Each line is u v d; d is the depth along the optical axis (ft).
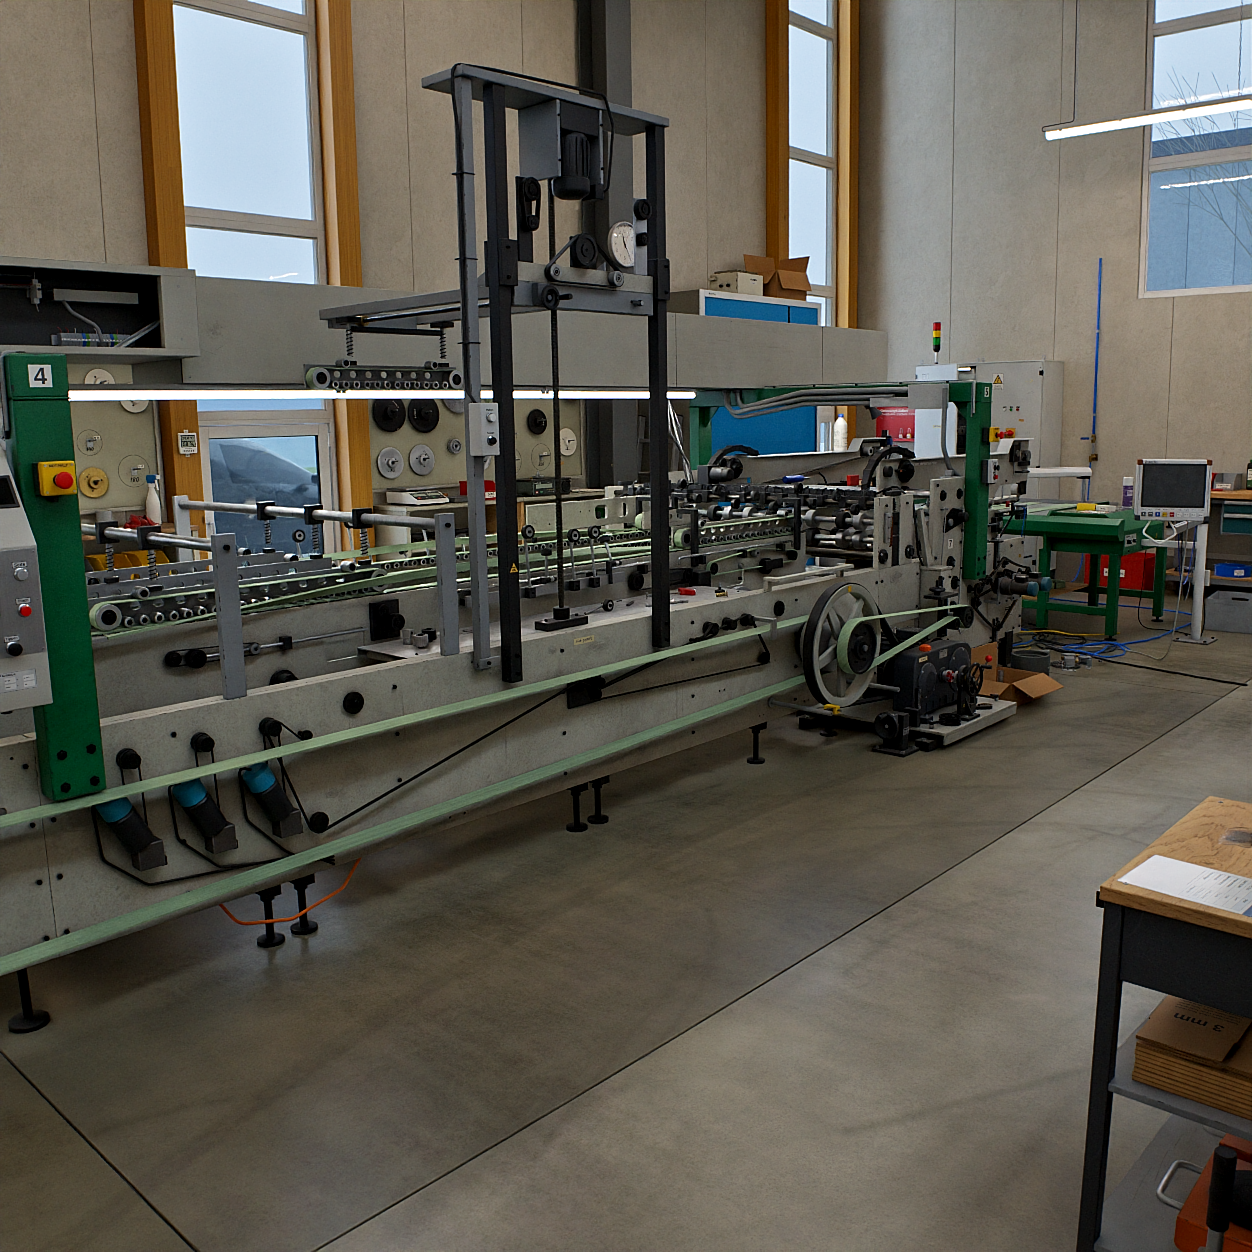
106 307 13.369
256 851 10.461
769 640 16.017
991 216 33.292
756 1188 7.214
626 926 11.070
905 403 20.145
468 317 11.441
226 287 14.307
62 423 8.558
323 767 10.902
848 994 9.672
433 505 23.583
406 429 24.376
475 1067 8.656
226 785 10.172
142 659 10.802
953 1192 7.121
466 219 11.281
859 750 16.763
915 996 9.610
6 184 18.195
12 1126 7.886
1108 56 30.394
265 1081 8.477
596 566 15.190
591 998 9.688
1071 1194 7.059
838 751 16.733
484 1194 7.195
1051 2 31.193
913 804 14.393
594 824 13.888
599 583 14.841
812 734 17.651
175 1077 8.525
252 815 10.394
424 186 24.171
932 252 34.711
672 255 30.076
